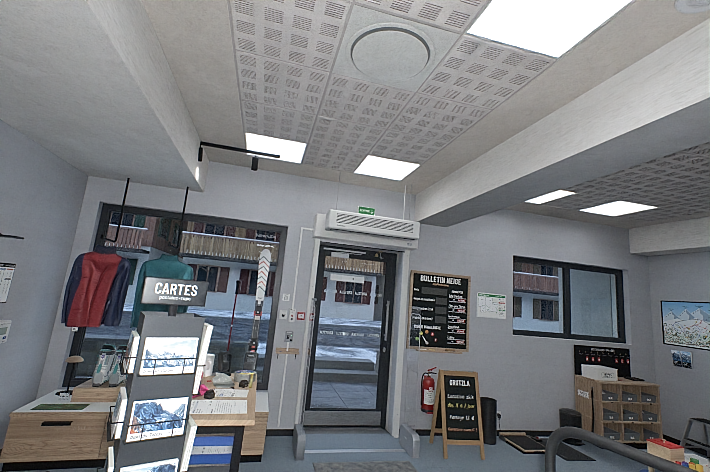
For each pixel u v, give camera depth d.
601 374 4.782
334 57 2.213
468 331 4.741
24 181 2.959
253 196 4.331
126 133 2.673
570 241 5.393
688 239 4.900
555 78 2.225
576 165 2.528
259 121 3.135
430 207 4.373
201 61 2.368
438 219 4.501
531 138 2.779
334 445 3.898
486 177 3.297
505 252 5.089
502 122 2.794
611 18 1.755
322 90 2.569
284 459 3.483
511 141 3.012
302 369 4.123
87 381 3.507
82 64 1.846
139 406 1.082
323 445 3.874
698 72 1.728
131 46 1.850
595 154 2.335
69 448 3.016
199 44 2.203
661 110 1.866
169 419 1.119
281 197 4.413
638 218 5.081
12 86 2.143
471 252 4.955
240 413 1.702
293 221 4.407
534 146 2.735
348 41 2.052
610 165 2.483
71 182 3.622
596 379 4.769
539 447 4.267
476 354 4.752
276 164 4.175
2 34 1.676
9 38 1.699
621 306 5.552
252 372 2.323
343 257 4.688
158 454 1.111
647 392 5.006
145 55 2.038
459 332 4.719
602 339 5.378
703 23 1.740
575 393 5.003
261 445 3.367
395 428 4.288
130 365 1.103
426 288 4.693
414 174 4.098
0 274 2.826
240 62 2.338
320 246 4.663
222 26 2.032
